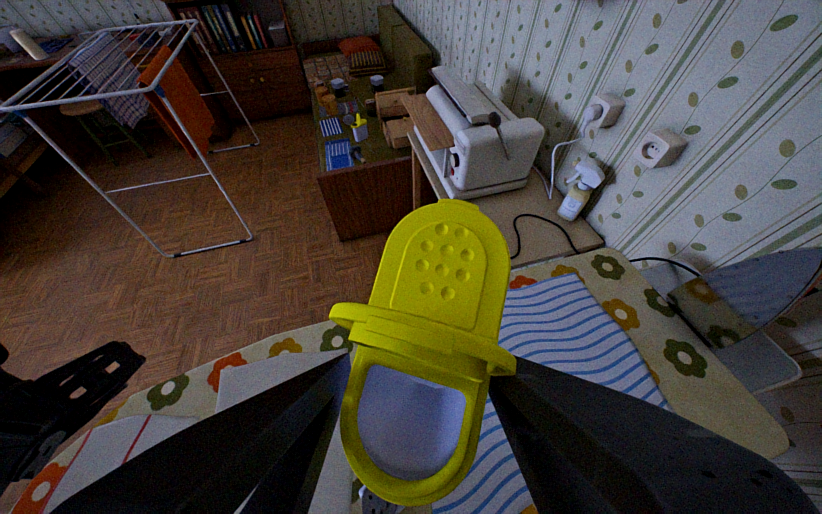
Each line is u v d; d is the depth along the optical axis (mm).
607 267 574
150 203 2030
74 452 409
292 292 1548
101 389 312
